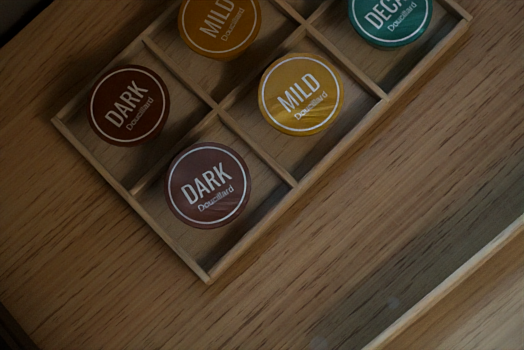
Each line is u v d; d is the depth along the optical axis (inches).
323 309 18.92
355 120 19.49
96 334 19.18
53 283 19.49
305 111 18.51
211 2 19.18
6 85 20.57
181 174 18.43
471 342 18.34
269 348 18.83
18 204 19.93
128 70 19.00
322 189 19.47
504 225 18.99
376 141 19.60
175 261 19.38
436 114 19.62
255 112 19.70
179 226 19.30
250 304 19.06
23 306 19.43
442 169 19.35
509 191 19.14
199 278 19.26
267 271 19.18
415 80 19.64
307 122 18.45
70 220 19.76
